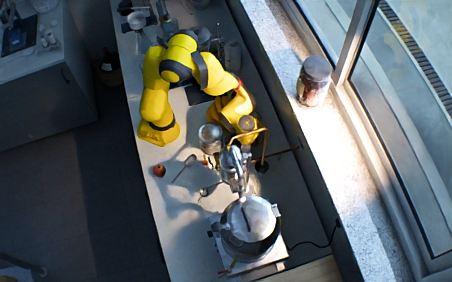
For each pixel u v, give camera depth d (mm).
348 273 1572
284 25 1565
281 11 1605
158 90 1635
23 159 2931
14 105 2452
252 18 1587
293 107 1380
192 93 2065
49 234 2639
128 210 2722
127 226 2667
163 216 1775
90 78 3056
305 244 1693
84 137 3007
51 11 2452
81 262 2544
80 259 2554
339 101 1353
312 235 1710
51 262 2540
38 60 2248
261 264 1571
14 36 2245
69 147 2969
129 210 2721
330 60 1355
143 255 2569
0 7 1979
